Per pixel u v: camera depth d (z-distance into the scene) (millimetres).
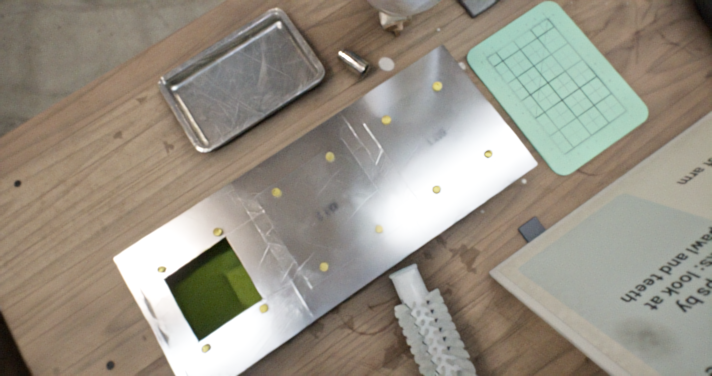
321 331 461
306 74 516
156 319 395
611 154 490
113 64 1515
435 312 425
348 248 402
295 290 397
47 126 516
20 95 1502
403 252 401
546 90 505
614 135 492
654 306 326
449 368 414
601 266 384
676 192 411
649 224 396
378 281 469
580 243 422
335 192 413
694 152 445
